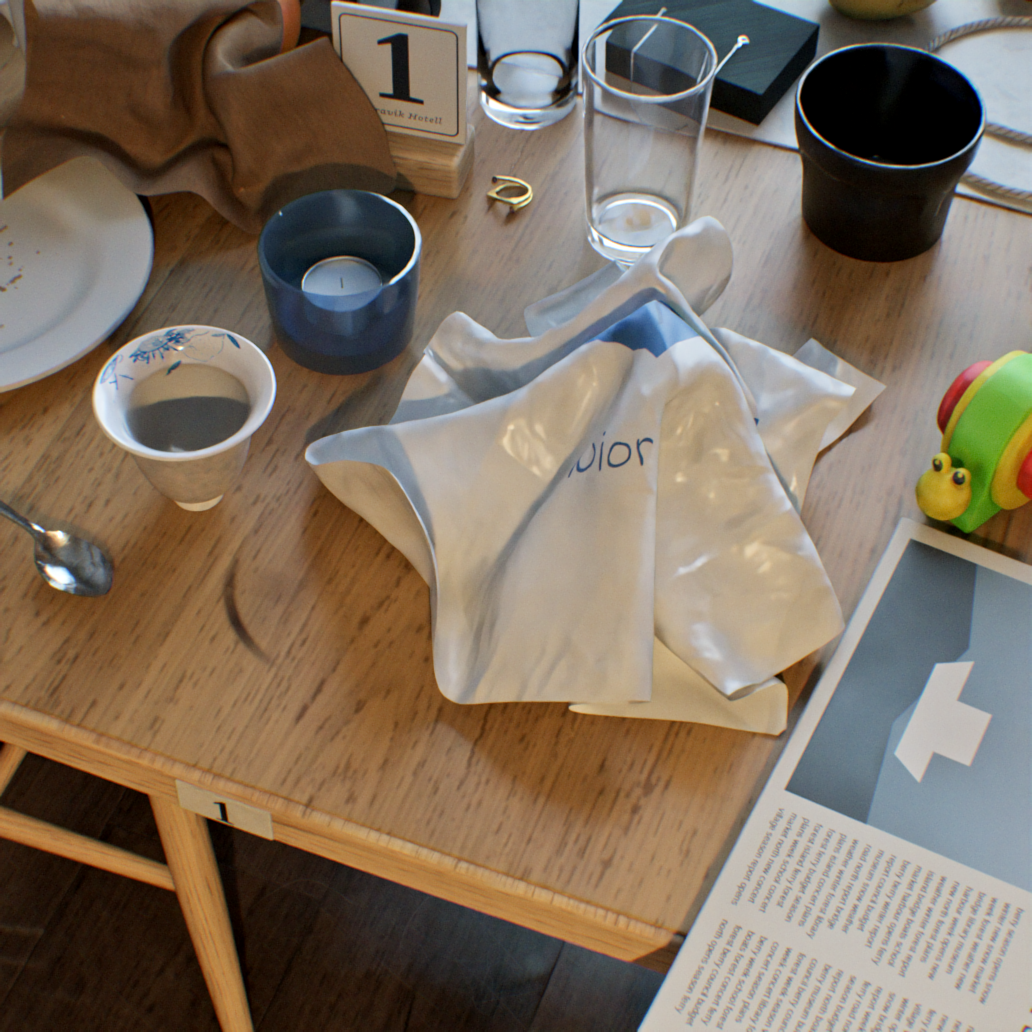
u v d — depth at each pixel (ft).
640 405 2.872
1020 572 3.065
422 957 5.408
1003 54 3.903
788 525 2.929
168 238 3.551
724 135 3.743
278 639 3.015
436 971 5.383
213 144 3.678
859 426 3.295
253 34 3.634
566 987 5.358
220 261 3.516
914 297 3.484
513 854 2.794
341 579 3.087
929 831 2.780
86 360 3.365
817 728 2.885
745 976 2.641
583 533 2.882
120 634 3.017
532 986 5.359
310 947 5.421
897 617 3.009
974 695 2.923
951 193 3.467
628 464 2.856
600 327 3.065
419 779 2.867
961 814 2.798
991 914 2.700
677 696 2.950
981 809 2.803
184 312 3.437
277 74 3.481
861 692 2.924
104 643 3.006
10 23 3.701
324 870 5.569
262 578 3.086
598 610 2.839
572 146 3.716
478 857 2.790
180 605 3.052
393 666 2.988
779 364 3.164
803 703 2.956
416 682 2.971
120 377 3.060
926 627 2.998
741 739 2.916
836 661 2.958
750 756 2.898
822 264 3.531
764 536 2.927
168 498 3.182
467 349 3.192
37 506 3.168
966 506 3.087
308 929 5.455
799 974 2.643
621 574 2.831
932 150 3.584
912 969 2.648
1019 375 3.072
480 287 3.482
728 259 3.197
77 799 5.697
